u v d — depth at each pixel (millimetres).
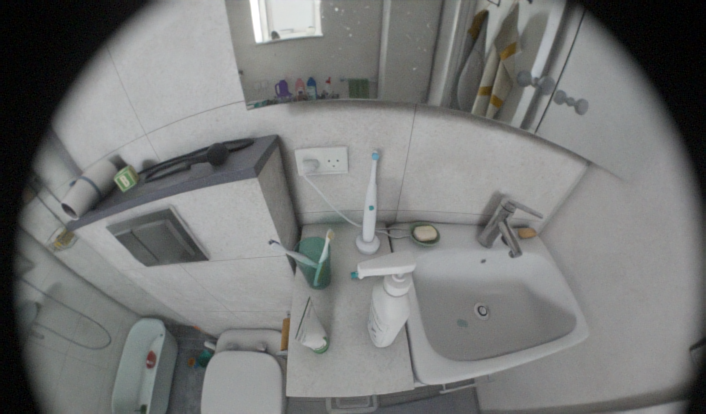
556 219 533
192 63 176
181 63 168
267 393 641
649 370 202
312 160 383
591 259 410
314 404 1006
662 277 193
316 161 383
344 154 386
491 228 483
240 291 551
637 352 245
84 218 215
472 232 565
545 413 532
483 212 548
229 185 273
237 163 260
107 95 140
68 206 165
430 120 331
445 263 558
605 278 363
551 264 516
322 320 399
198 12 109
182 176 253
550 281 519
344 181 451
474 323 549
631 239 273
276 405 623
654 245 210
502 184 458
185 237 332
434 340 514
